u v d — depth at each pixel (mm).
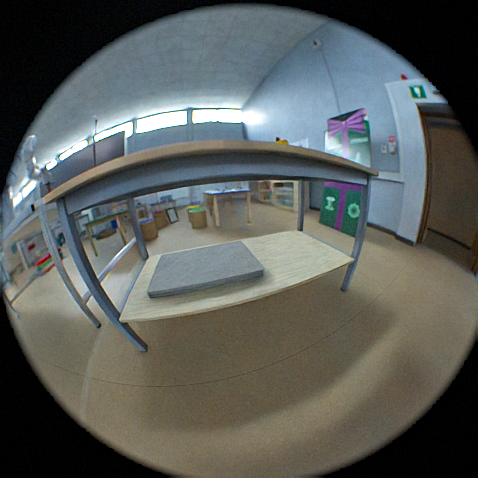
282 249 862
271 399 307
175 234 2115
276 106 3251
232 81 3166
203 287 558
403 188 1213
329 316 634
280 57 1725
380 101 820
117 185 247
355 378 296
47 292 566
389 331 424
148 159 230
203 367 438
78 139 2733
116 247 1791
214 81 3036
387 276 813
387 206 1573
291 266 683
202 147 257
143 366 386
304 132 2767
